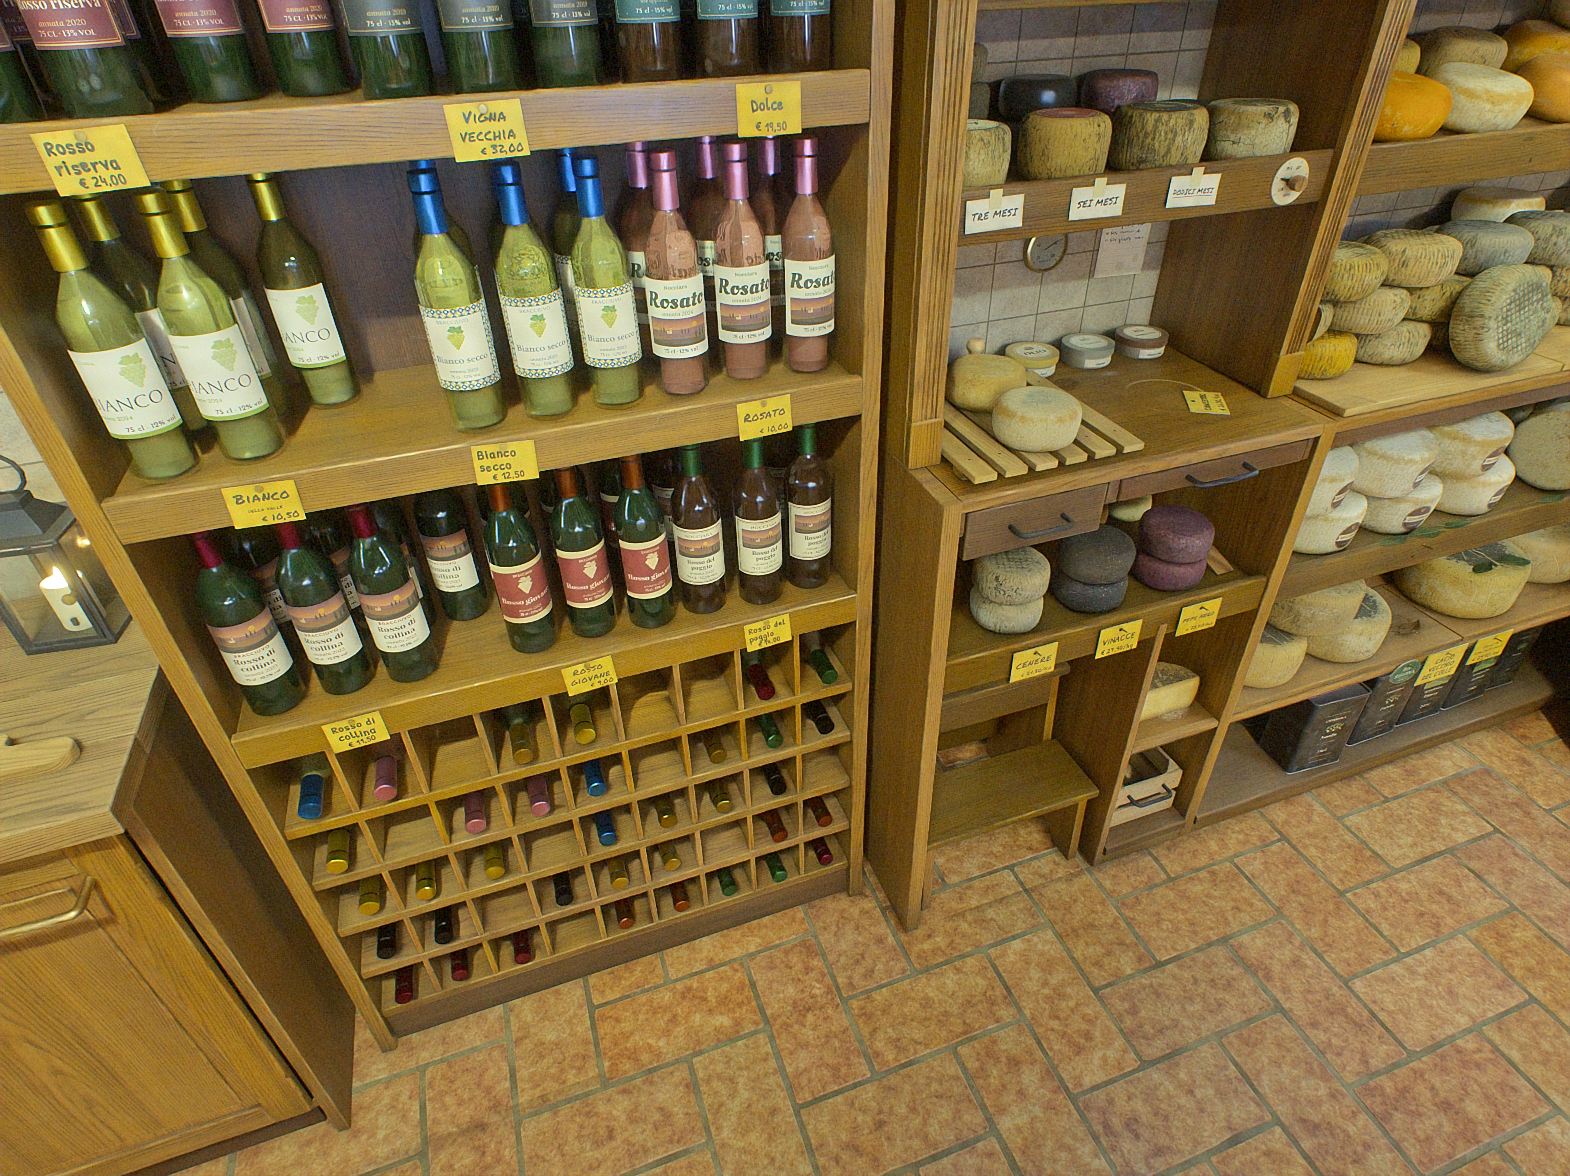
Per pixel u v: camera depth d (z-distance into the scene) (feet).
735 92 3.195
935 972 5.796
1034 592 4.790
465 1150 4.989
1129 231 5.316
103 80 2.740
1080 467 4.352
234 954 4.097
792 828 5.814
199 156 2.771
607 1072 5.321
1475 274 5.056
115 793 3.309
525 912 5.344
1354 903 6.144
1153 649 5.243
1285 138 4.243
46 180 2.676
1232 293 5.061
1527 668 7.753
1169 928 6.019
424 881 4.850
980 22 4.382
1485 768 7.113
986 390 4.588
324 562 3.903
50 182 2.682
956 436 4.657
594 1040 5.486
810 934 6.047
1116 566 4.923
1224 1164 4.852
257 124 2.777
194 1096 4.422
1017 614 4.873
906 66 3.545
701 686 5.130
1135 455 4.441
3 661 3.947
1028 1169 4.851
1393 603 6.866
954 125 3.527
